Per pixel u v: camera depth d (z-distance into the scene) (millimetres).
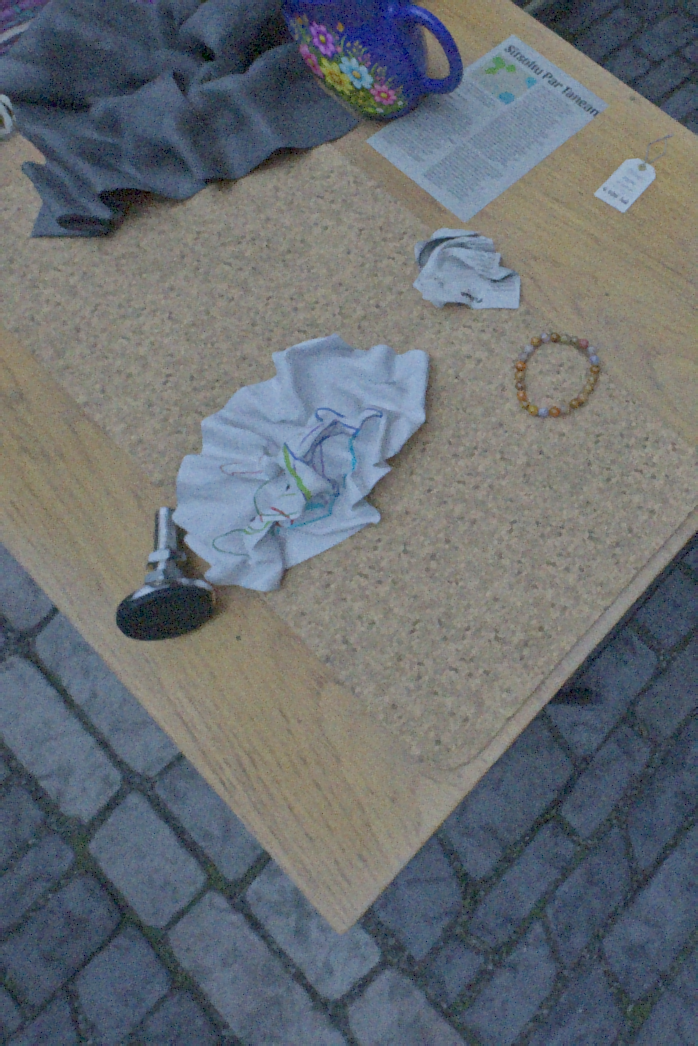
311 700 407
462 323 495
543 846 1023
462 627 422
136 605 375
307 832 383
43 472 445
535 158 556
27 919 958
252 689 407
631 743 1078
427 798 392
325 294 497
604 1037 948
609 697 1100
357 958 962
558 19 1614
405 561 434
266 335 483
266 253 506
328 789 391
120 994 932
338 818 386
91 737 1039
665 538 449
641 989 968
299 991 945
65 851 987
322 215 521
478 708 407
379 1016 940
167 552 410
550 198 543
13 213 506
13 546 428
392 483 451
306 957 958
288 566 424
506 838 1023
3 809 1000
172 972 948
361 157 547
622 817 1046
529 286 514
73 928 954
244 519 423
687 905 1006
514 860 1016
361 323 491
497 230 530
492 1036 940
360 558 433
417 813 389
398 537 439
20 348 474
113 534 434
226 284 496
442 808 391
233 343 480
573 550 443
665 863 1023
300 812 386
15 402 460
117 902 972
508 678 413
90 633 413
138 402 461
